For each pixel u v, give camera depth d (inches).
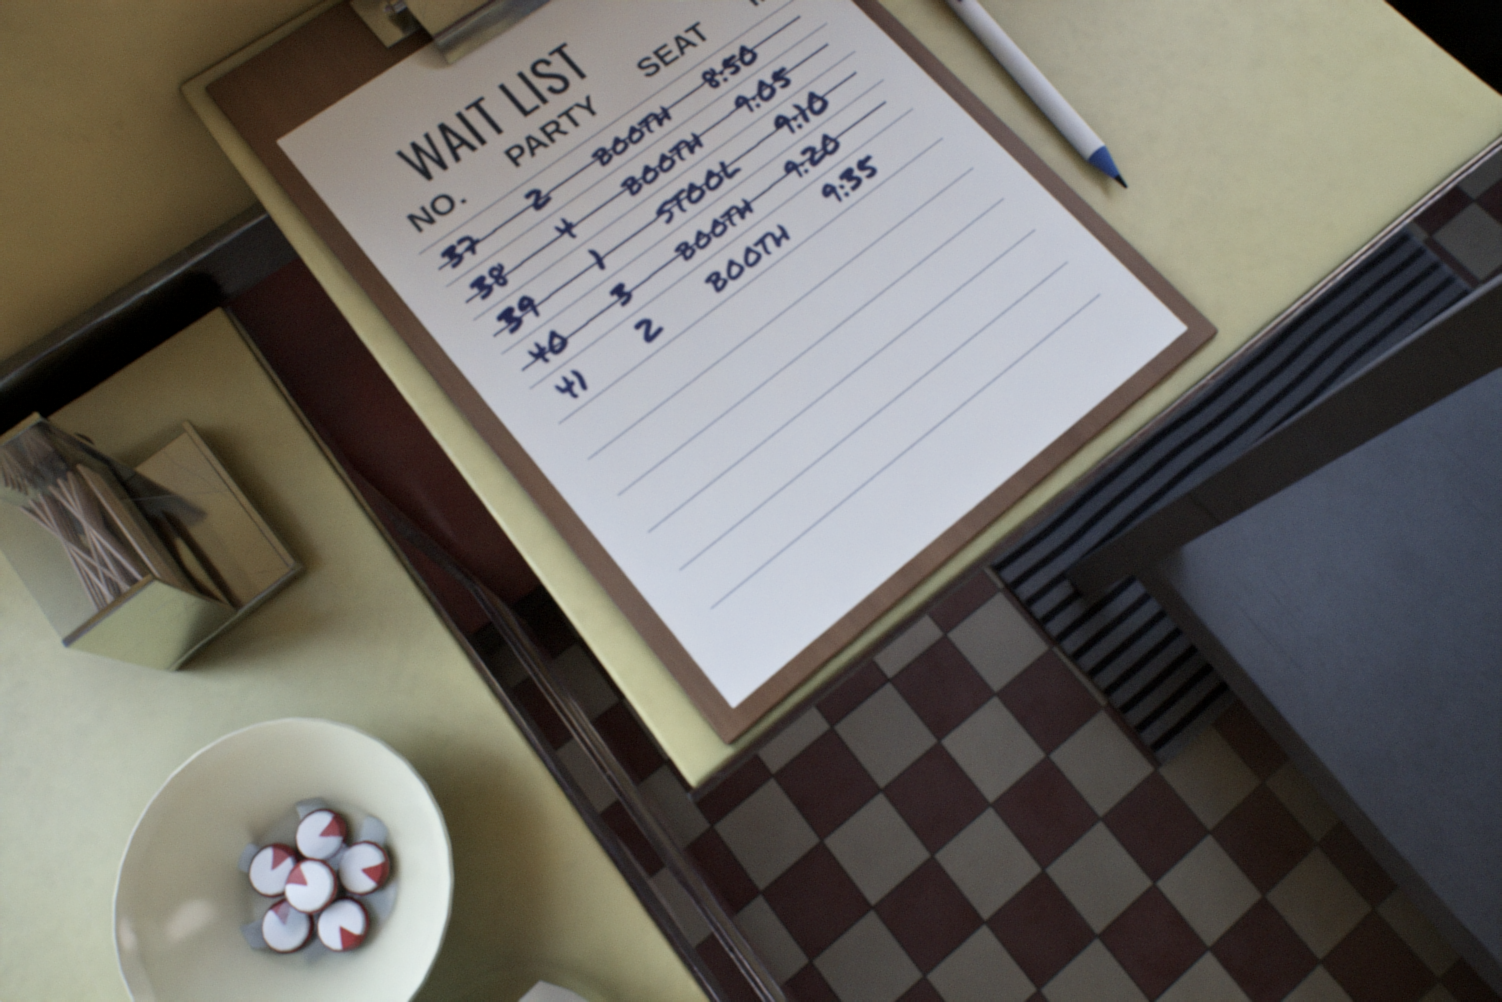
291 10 15.73
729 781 51.32
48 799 16.18
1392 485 46.52
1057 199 14.89
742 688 12.80
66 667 16.79
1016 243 14.67
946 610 53.96
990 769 51.66
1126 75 15.68
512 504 13.60
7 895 15.77
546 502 13.48
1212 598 44.91
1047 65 15.71
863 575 13.24
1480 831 42.21
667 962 15.64
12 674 16.74
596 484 13.55
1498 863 41.87
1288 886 50.21
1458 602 44.99
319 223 14.62
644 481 13.57
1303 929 49.64
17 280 16.36
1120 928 49.58
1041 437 13.82
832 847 50.49
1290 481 34.10
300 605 17.14
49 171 15.21
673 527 13.39
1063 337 14.25
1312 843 50.80
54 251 16.38
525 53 15.48
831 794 51.20
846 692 52.66
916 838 50.66
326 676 16.81
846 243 14.64
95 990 15.40
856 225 14.72
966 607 54.02
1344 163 15.29
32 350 17.55
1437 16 63.88
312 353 23.06
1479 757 43.07
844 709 52.41
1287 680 43.92
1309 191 15.14
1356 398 29.41
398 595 17.21
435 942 14.16
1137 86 15.62
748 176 14.93
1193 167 15.22
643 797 39.62
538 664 38.15
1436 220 61.14
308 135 15.03
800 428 13.82
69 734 16.48
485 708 16.69
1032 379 14.06
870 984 48.74
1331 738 43.23
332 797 15.96
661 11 15.74
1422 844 42.03
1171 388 14.20
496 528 39.32
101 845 16.00
